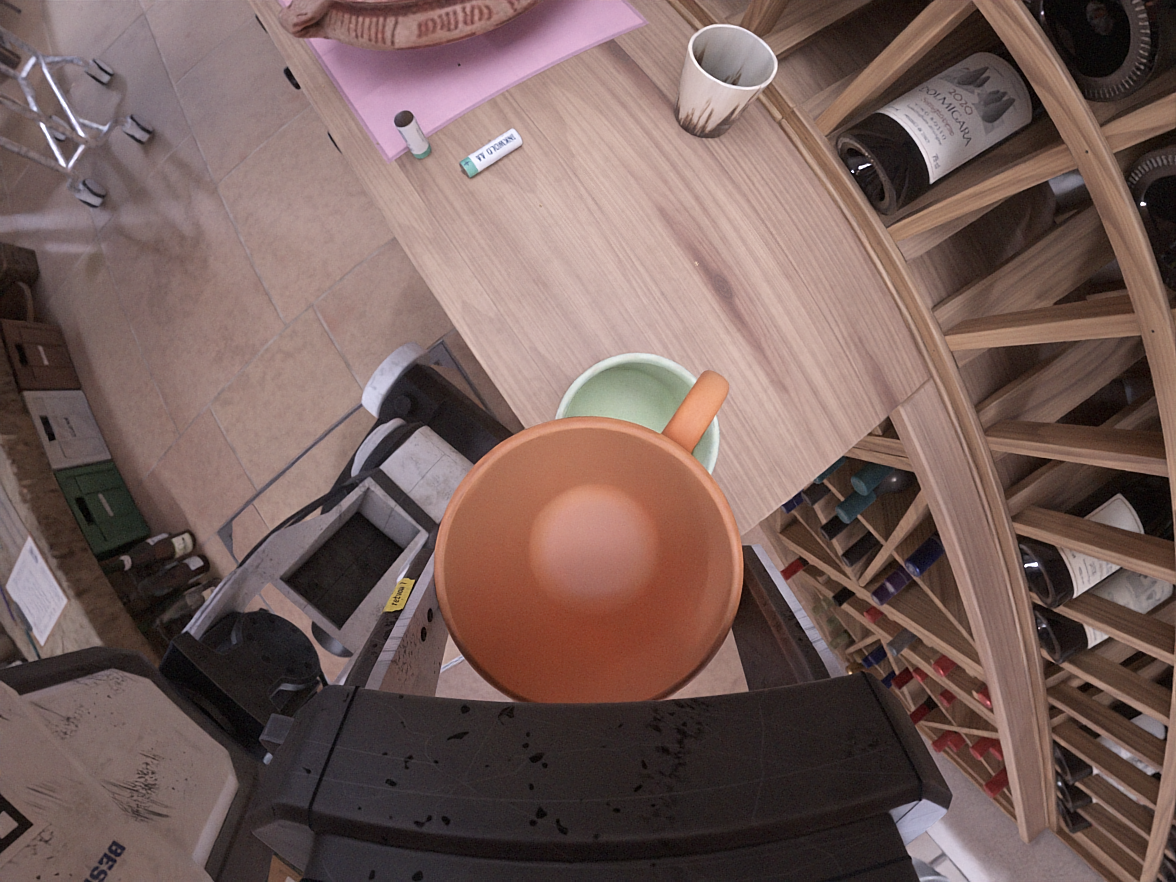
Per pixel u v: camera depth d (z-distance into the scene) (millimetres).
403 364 974
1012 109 210
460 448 989
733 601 108
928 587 519
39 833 79
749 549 124
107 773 130
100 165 1000
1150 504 246
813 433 343
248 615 377
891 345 343
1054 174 158
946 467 355
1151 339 142
